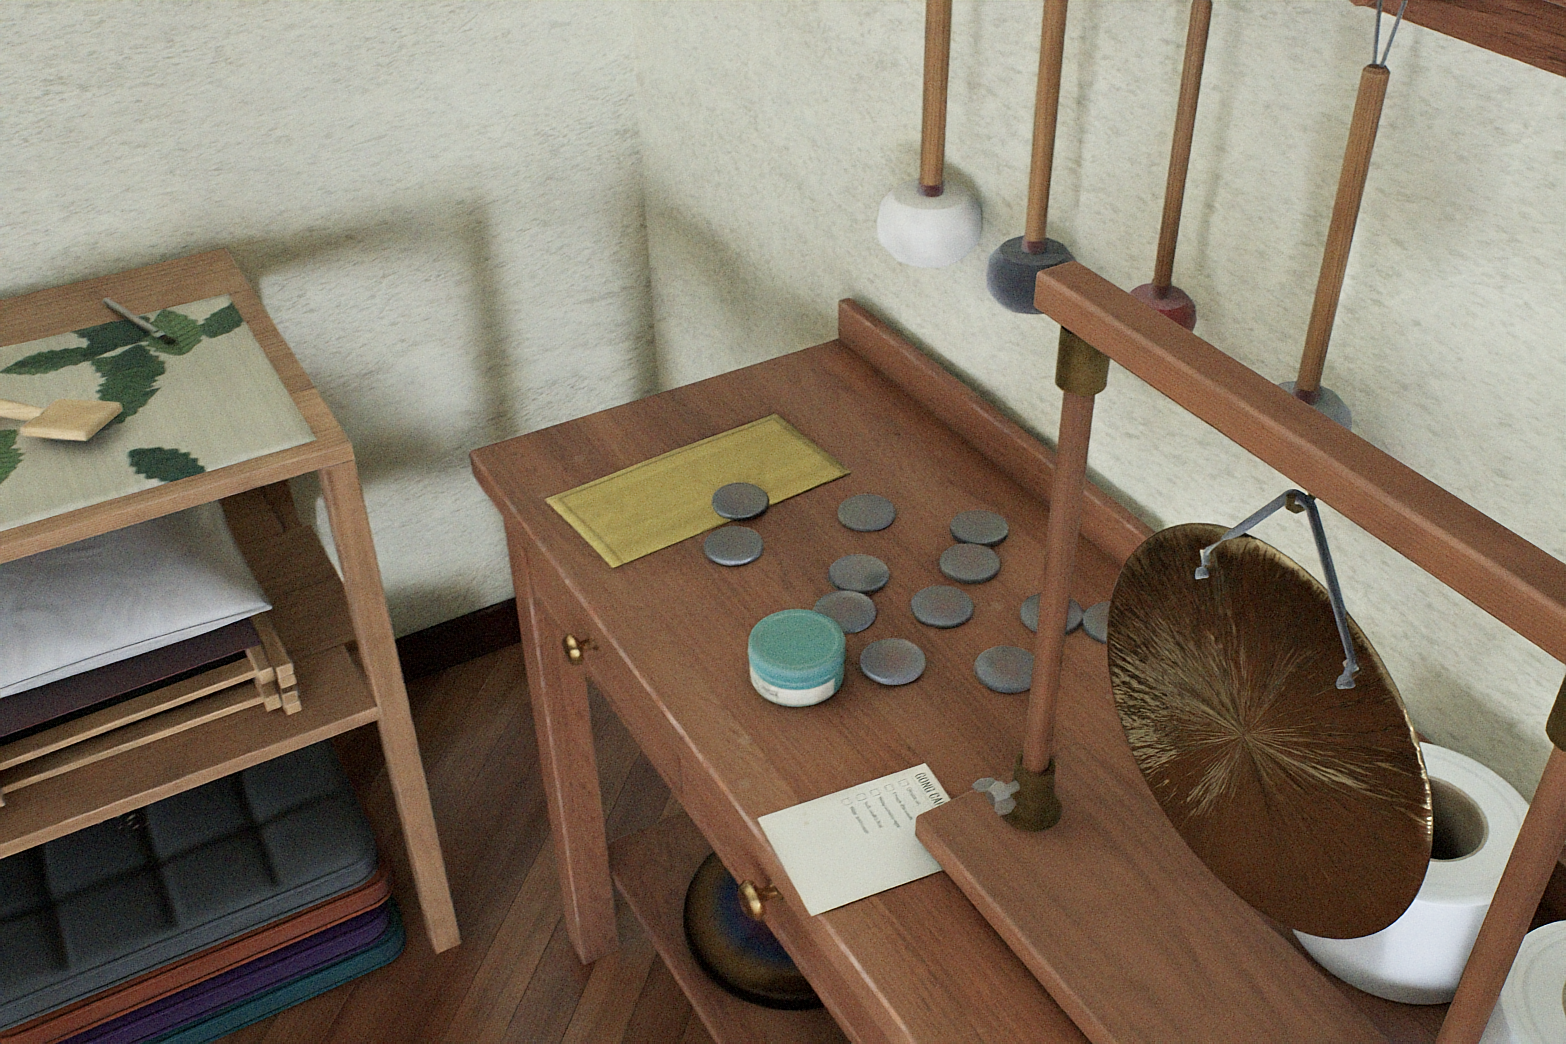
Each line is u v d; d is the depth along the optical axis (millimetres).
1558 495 1048
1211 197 1250
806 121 1794
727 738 1282
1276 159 1176
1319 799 867
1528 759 1144
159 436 1625
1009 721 1294
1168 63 1245
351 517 1660
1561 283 995
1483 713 1168
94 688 1738
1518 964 961
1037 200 1348
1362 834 845
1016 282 1366
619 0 2113
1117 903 1101
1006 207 1502
